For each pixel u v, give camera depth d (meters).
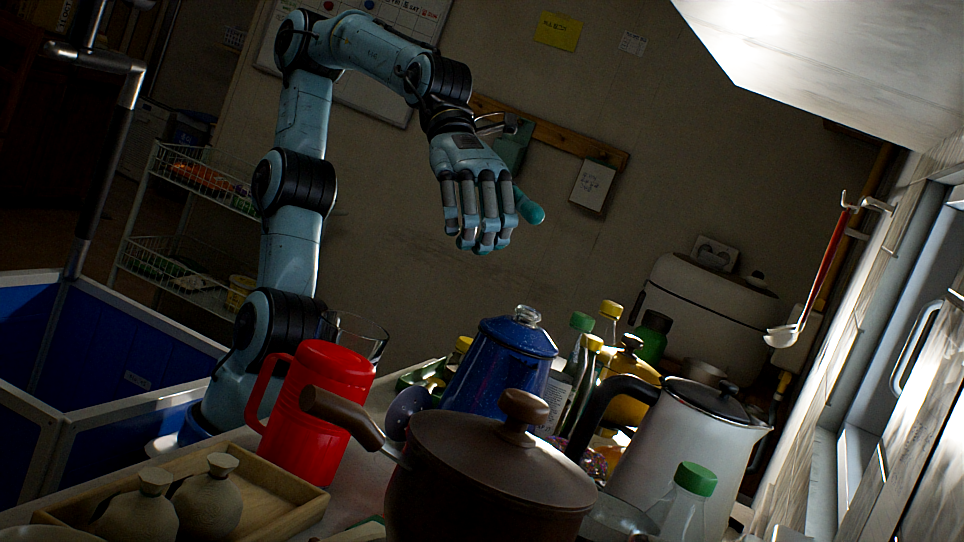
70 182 5.262
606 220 3.147
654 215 3.105
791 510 1.152
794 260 2.993
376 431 0.798
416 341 3.340
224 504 0.961
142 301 4.414
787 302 3.003
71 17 5.393
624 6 3.108
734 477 1.269
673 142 3.080
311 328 1.662
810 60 1.077
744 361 2.655
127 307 2.094
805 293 2.987
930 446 0.492
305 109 1.771
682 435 1.252
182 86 6.781
